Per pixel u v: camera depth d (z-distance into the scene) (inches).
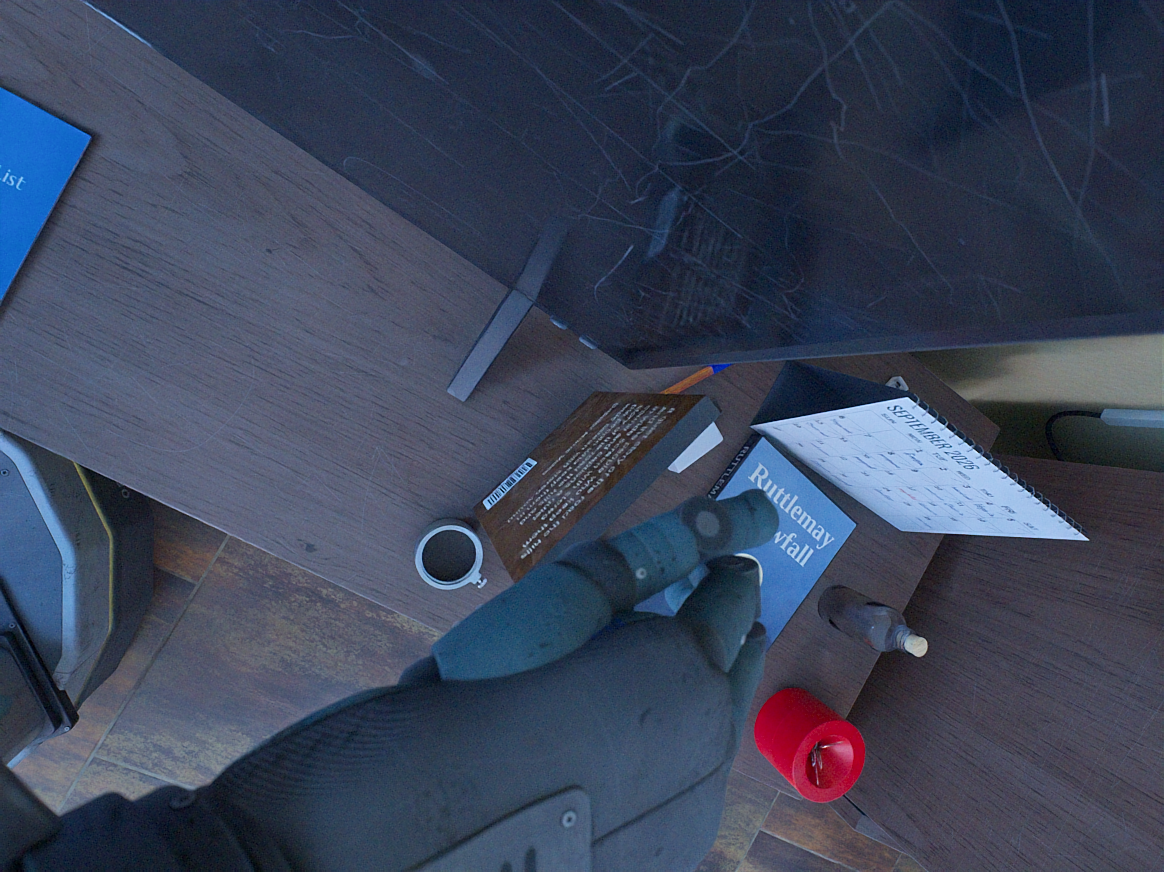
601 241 9.88
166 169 15.58
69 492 27.93
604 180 7.96
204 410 16.32
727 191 6.69
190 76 15.53
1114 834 17.04
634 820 4.76
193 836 3.37
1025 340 6.32
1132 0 3.16
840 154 5.27
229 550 37.57
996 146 4.38
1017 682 21.12
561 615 5.11
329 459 17.30
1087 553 21.35
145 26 12.37
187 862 3.23
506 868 4.06
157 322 15.83
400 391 17.66
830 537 21.62
